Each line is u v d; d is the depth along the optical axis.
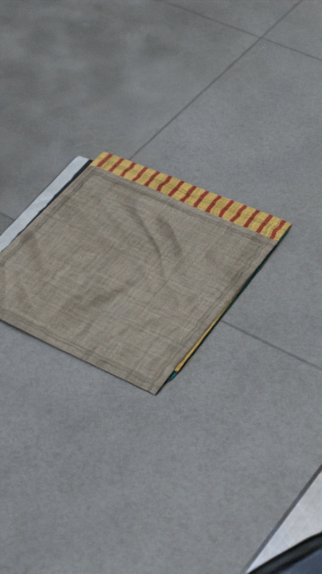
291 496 0.805
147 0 1.193
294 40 1.143
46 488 0.815
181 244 0.959
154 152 1.041
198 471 0.821
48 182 1.019
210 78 1.107
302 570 0.376
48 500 0.808
